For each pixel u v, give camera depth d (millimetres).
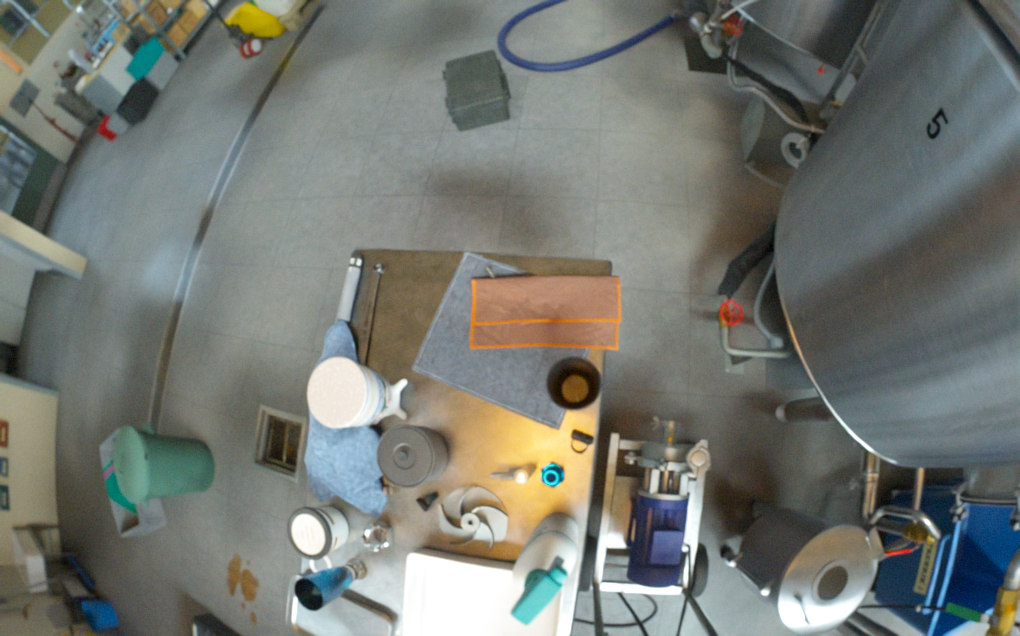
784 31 1233
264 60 2508
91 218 2483
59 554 1240
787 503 1218
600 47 1976
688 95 1801
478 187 1782
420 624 543
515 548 572
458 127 1857
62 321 2168
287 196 1958
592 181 1713
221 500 1499
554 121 1843
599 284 670
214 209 2051
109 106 2689
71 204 2773
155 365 1788
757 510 1175
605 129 1792
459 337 684
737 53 1859
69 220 2664
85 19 2445
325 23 2511
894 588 806
